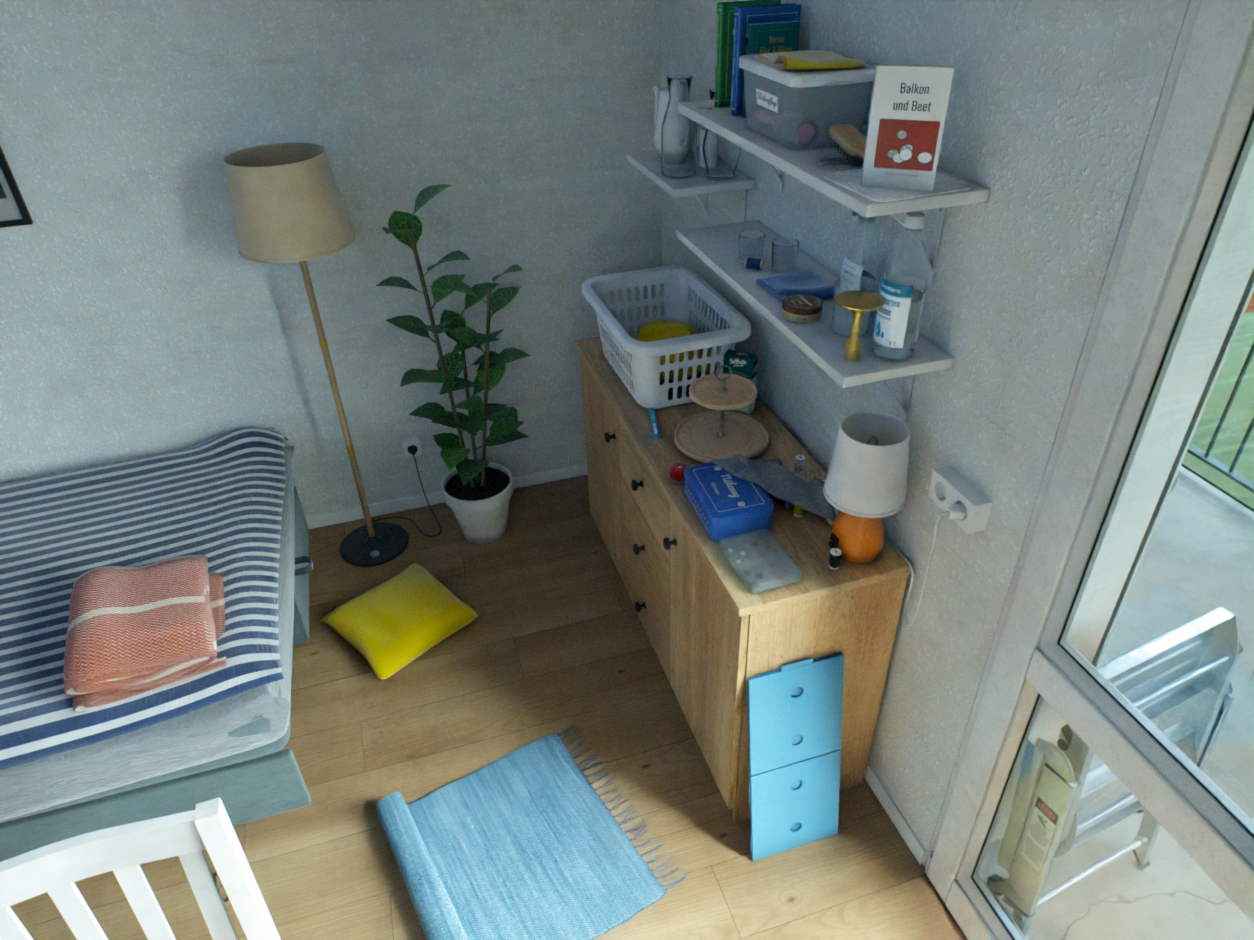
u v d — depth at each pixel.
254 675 2.083
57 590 2.356
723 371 2.411
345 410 3.144
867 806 2.291
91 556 2.474
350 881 2.149
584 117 2.840
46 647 2.174
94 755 1.954
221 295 2.791
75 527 2.594
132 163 2.514
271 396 3.028
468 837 2.237
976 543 1.680
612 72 2.790
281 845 2.236
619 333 2.375
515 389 3.314
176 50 2.399
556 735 2.502
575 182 2.949
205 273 2.740
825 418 2.189
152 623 2.074
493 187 2.873
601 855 2.187
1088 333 1.307
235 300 2.814
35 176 2.458
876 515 1.771
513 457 3.481
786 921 2.040
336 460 3.243
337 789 2.373
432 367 3.158
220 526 2.578
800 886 2.111
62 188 2.494
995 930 1.876
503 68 2.684
